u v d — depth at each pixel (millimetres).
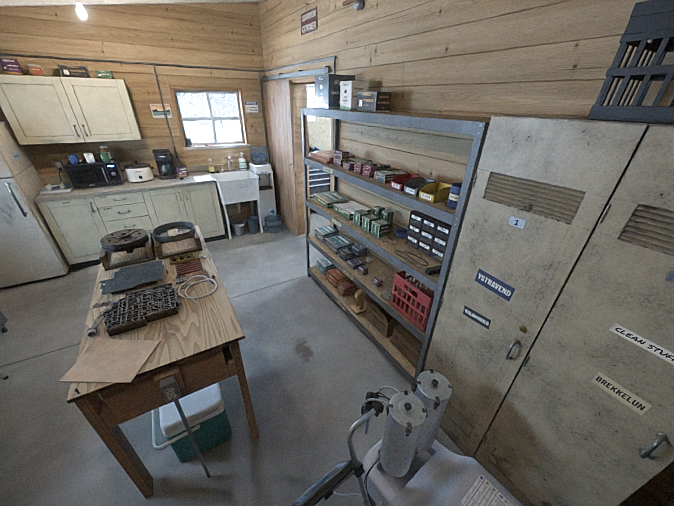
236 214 4671
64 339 2432
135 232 1912
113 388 1114
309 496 1131
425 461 1553
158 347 1232
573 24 1137
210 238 4097
